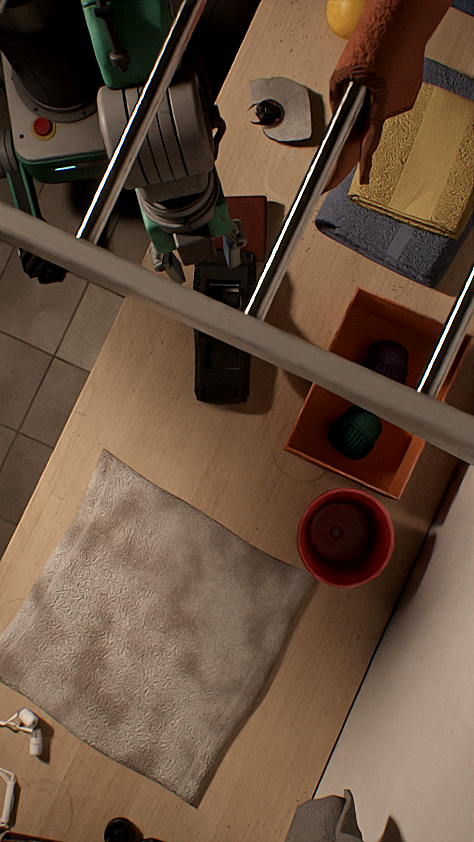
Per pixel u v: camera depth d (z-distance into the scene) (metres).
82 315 1.882
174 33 0.349
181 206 0.637
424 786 0.595
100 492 0.961
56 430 1.867
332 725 0.934
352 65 0.341
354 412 0.918
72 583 0.955
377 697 0.842
